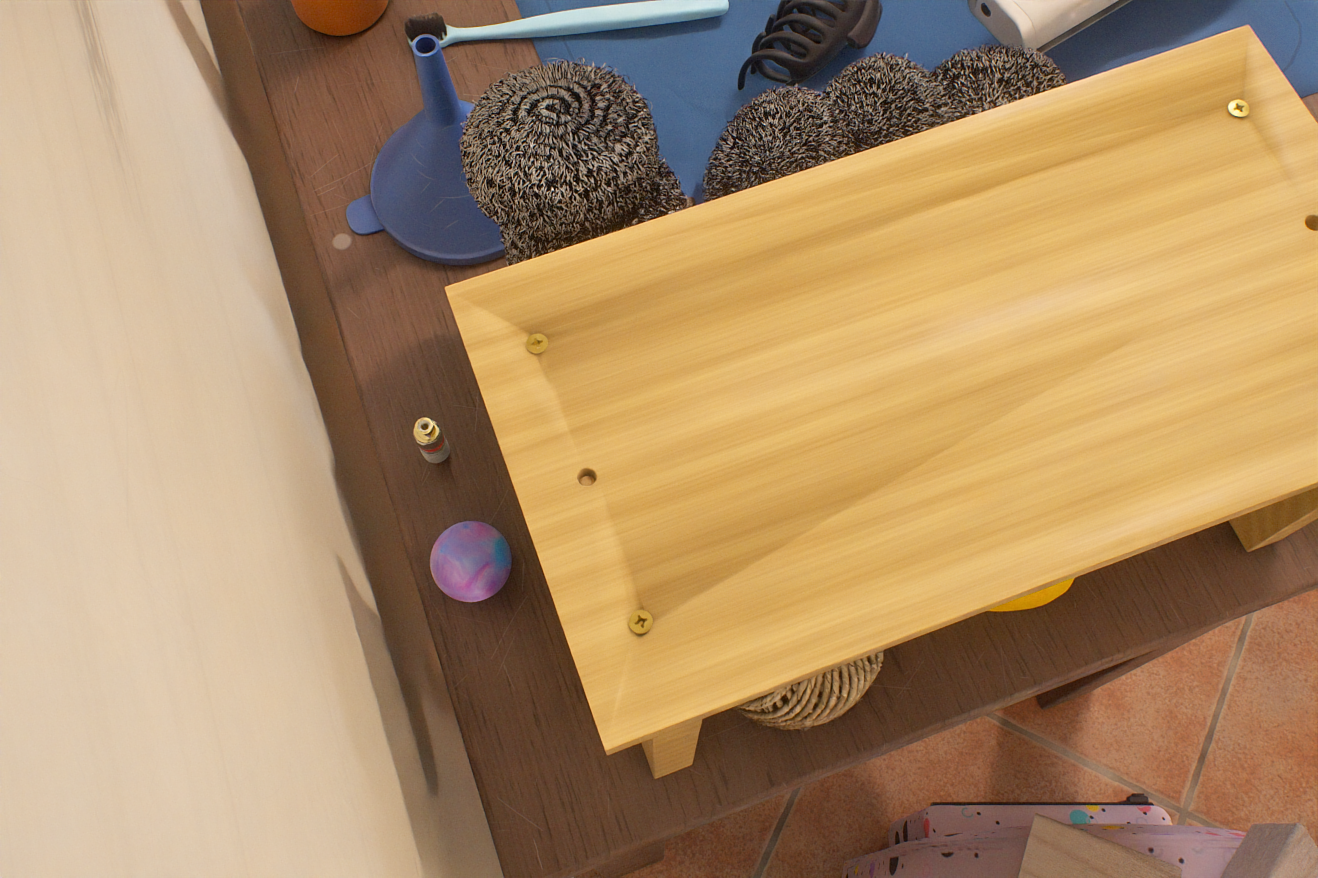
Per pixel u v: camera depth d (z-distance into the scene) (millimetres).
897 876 924
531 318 442
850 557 407
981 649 537
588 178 469
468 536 522
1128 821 1017
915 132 563
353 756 409
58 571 214
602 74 497
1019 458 420
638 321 441
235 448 390
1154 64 483
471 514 562
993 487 416
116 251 329
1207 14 669
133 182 379
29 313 245
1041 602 513
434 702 675
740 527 411
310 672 387
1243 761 1256
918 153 468
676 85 652
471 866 601
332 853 337
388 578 660
